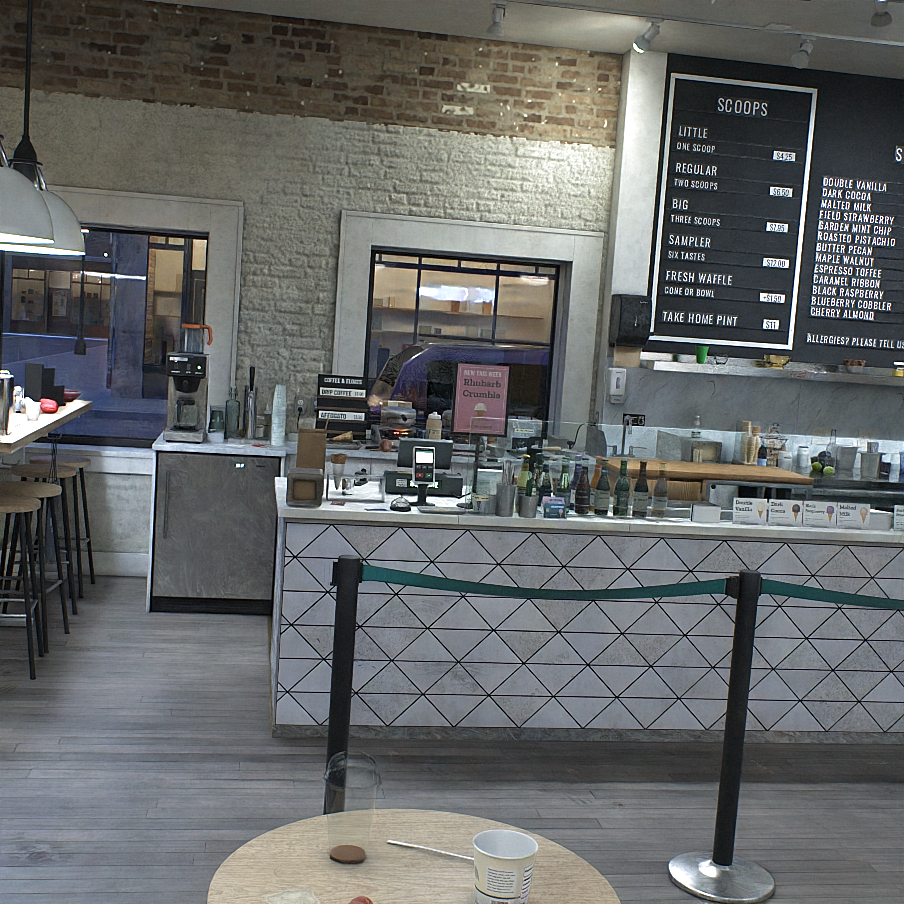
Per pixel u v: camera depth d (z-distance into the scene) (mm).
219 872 1861
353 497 4847
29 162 5458
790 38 6734
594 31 6879
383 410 7051
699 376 7499
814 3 6034
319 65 7086
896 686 4977
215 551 6390
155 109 6964
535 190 7378
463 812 4023
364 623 4577
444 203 7300
